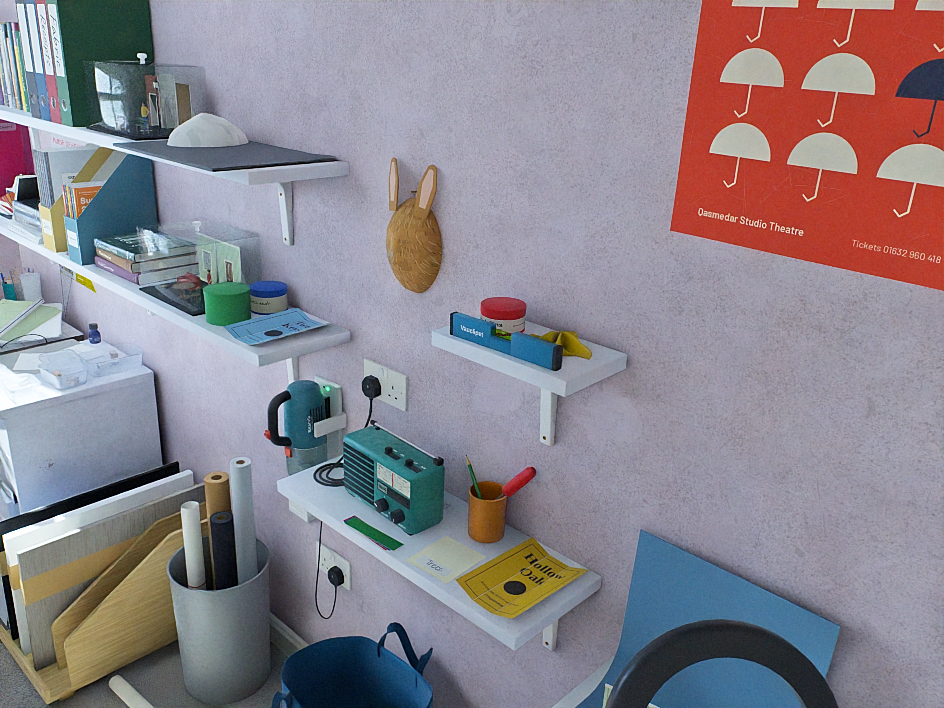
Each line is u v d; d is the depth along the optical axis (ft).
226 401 7.984
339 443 6.697
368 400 6.335
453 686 6.439
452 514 5.634
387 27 5.238
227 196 7.080
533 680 5.745
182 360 8.451
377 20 5.287
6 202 9.259
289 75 6.069
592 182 4.427
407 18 5.098
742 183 3.828
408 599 6.593
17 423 7.907
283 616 8.213
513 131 4.723
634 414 4.594
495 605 4.742
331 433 6.738
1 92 8.480
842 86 3.427
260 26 6.177
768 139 3.691
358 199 5.847
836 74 3.432
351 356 6.356
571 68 4.350
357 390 6.406
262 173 5.344
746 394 4.084
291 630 8.150
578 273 4.636
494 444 5.455
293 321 6.390
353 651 6.668
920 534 3.651
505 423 5.335
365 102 5.553
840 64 3.412
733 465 4.230
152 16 7.250
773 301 3.873
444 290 5.443
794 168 3.642
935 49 3.167
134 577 7.695
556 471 5.117
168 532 8.178
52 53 6.979
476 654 6.134
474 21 4.733
